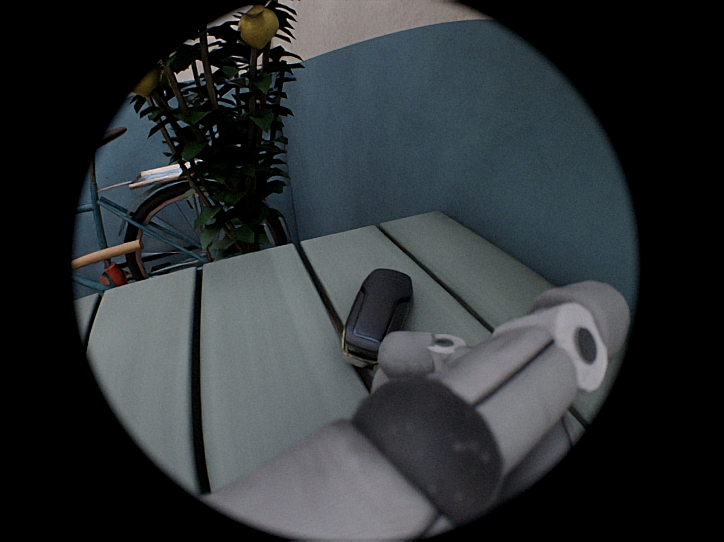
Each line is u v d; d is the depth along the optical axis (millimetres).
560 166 171
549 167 179
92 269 1021
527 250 217
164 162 952
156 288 187
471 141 240
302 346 148
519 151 198
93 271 1028
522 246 221
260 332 156
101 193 884
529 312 56
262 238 462
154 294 181
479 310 171
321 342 150
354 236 250
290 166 1121
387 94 341
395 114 338
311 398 123
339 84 465
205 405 117
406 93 305
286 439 107
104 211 928
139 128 836
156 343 146
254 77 290
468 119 235
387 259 219
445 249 232
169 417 110
